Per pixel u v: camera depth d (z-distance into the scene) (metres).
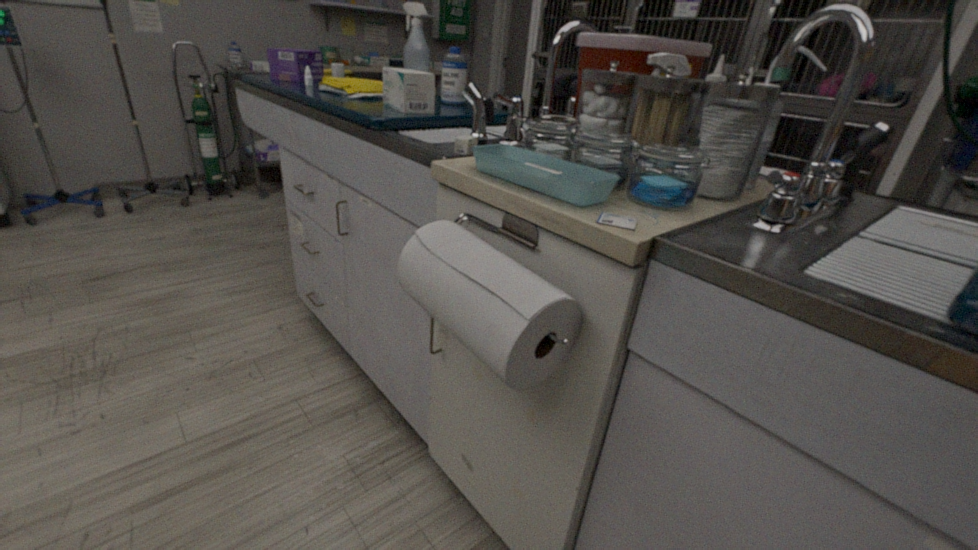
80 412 1.409
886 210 0.781
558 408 0.765
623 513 0.747
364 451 1.355
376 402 1.542
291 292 2.152
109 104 2.929
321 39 3.573
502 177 0.757
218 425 1.403
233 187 3.498
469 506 1.218
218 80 3.251
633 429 0.688
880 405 0.430
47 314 1.853
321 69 1.839
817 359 0.462
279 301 2.072
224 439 1.357
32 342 1.690
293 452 1.333
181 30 3.011
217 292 2.103
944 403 0.394
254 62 3.057
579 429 0.737
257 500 1.189
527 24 4.778
